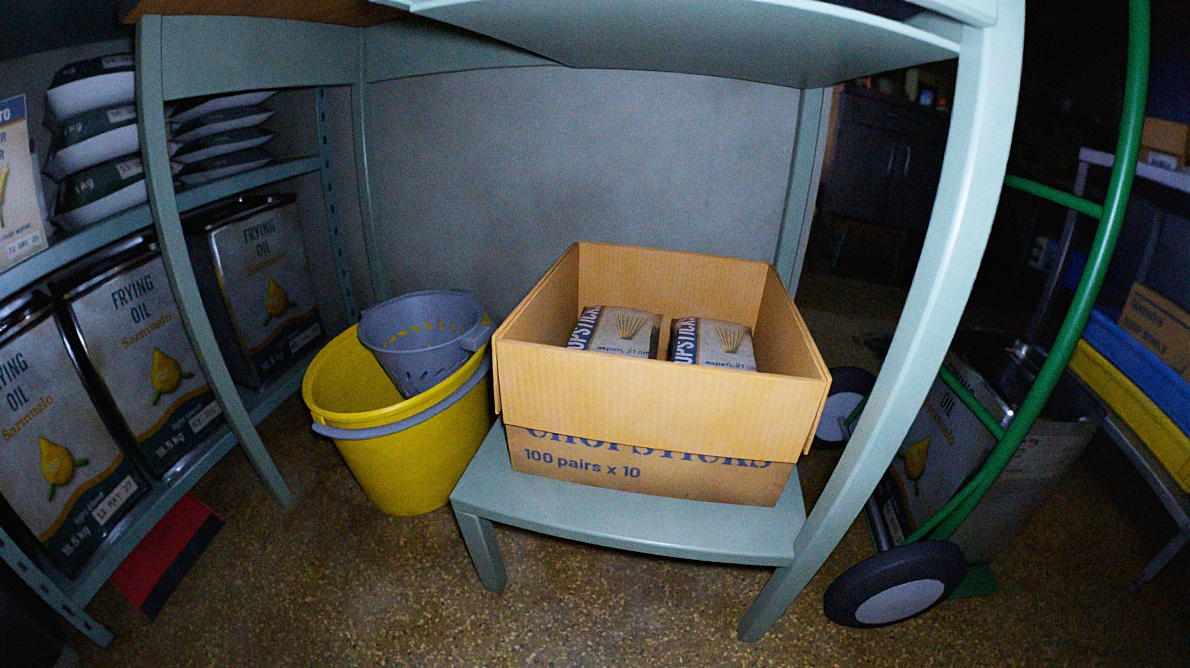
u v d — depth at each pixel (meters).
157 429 0.387
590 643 0.433
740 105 0.585
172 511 0.430
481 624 0.439
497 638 0.425
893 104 1.376
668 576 0.532
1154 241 0.579
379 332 0.642
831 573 0.521
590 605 0.484
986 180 0.166
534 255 0.763
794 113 0.573
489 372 0.912
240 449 0.614
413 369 0.574
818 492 0.674
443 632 0.418
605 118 0.631
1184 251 0.703
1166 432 0.356
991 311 1.553
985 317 1.477
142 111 0.231
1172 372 0.360
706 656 0.418
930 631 0.398
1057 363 0.269
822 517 0.305
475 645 0.411
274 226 0.627
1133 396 0.474
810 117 0.519
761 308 0.599
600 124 0.637
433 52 0.567
